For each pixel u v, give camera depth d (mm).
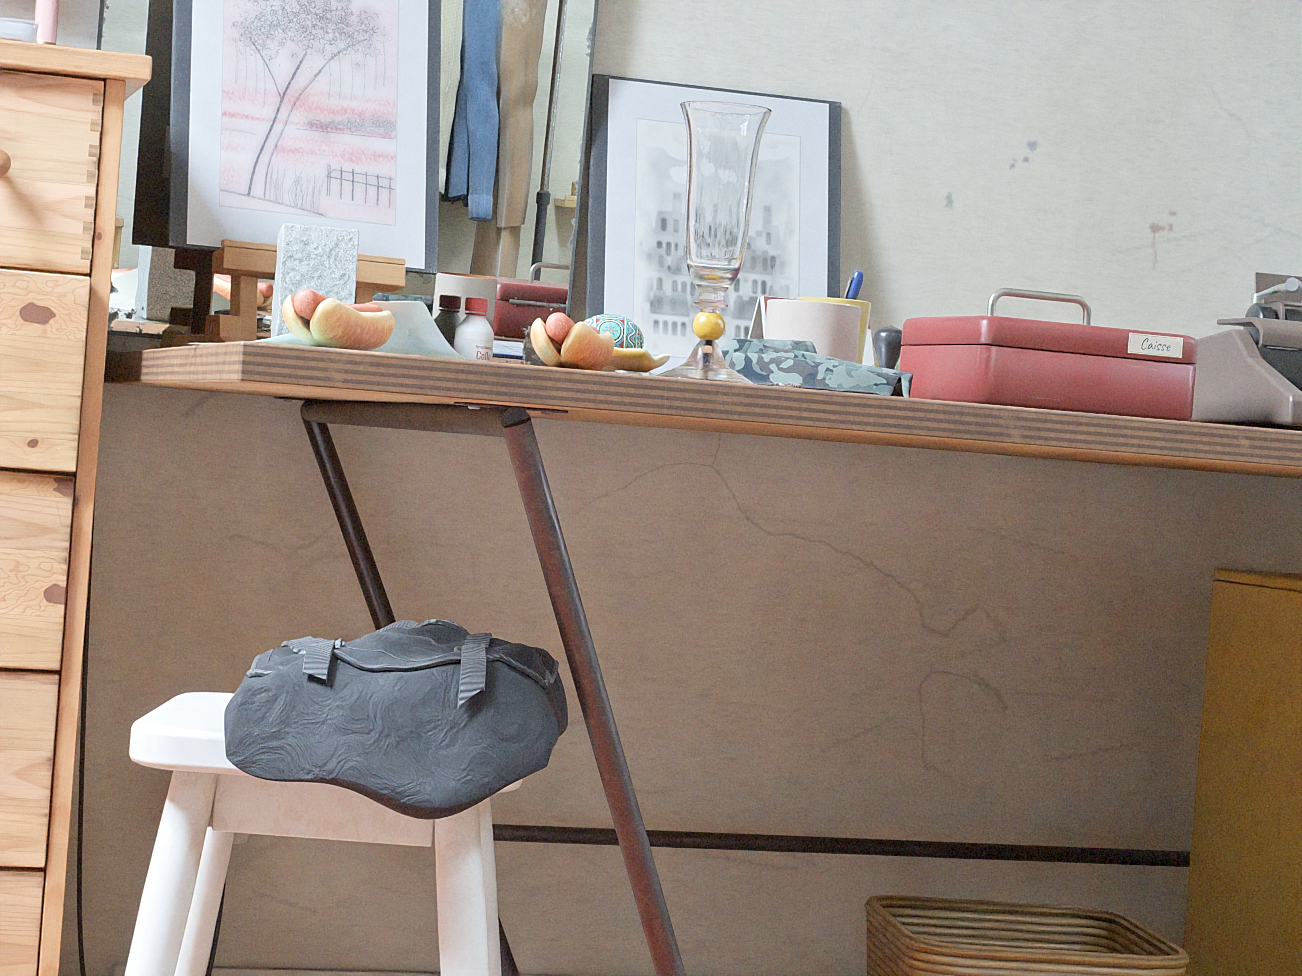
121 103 2620
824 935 3268
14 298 2584
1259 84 3381
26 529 2603
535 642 3162
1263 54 3381
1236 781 2843
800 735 3251
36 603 2607
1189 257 3364
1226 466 2561
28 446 2592
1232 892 2835
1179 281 3361
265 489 3074
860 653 3268
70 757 2629
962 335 2339
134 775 3046
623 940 3202
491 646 2262
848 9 3236
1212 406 2525
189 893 2228
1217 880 2866
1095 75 3323
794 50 3220
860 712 3270
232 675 3071
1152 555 3364
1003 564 3312
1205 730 2912
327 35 2952
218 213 2876
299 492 3084
